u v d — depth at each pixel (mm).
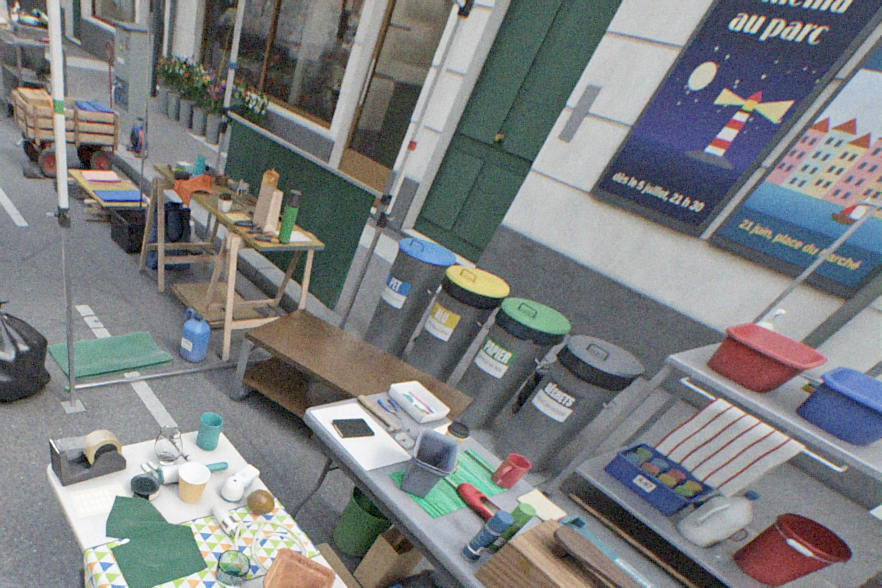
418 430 1872
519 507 1366
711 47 3324
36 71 6228
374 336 3486
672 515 2457
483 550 1401
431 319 3070
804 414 1906
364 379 2632
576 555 1220
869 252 3009
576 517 1608
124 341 3282
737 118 3311
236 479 1416
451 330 2997
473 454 1823
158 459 1509
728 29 3241
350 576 2260
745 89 3249
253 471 1453
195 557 1275
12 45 6189
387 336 3425
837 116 2975
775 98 3155
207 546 1312
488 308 2865
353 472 1698
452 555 1452
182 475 1395
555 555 1278
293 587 1222
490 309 2871
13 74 6387
